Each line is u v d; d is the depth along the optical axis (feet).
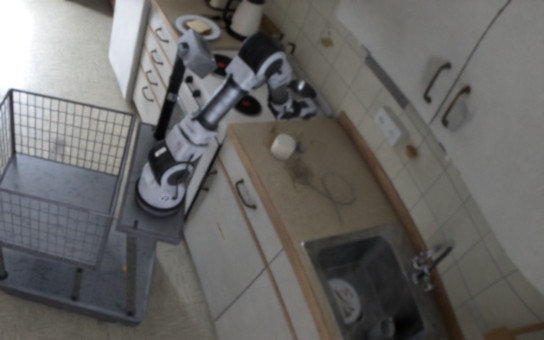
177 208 4.486
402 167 4.379
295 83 5.859
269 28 6.967
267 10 7.016
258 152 5.056
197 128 3.806
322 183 4.756
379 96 4.688
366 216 4.437
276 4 6.717
